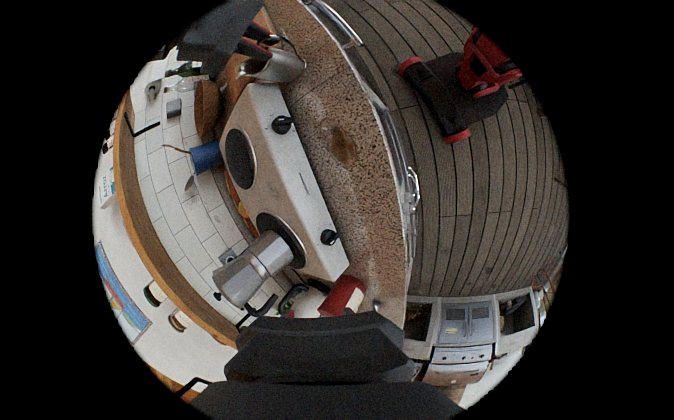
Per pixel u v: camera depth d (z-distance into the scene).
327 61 0.127
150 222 0.213
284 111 0.196
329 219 0.280
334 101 0.168
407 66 0.383
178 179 0.330
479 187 0.609
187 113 0.293
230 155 0.252
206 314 0.281
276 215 0.272
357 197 0.240
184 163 0.345
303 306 0.443
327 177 0.252
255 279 0.227
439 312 1.081
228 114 0.312
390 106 0.718
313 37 0.099
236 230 0.563
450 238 0.925
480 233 0.719
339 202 0.267
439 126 0.568
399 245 0.241
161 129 0.199
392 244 0.249
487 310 0.626
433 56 0.303
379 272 0.308
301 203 0.233
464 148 0.572
